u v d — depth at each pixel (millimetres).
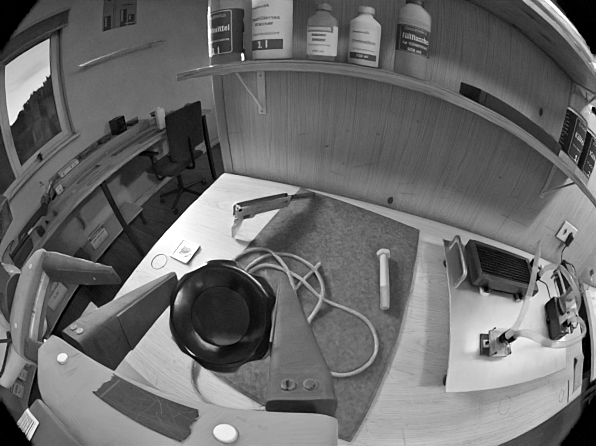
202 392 284
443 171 513
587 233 249
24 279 70
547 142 191
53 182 836
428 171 533
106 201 1585
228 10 287
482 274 352
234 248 529
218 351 118
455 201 552
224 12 288
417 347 346
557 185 306
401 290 442
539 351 200
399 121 478
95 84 988
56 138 862
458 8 192
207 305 131
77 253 1201
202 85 2368
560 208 331
